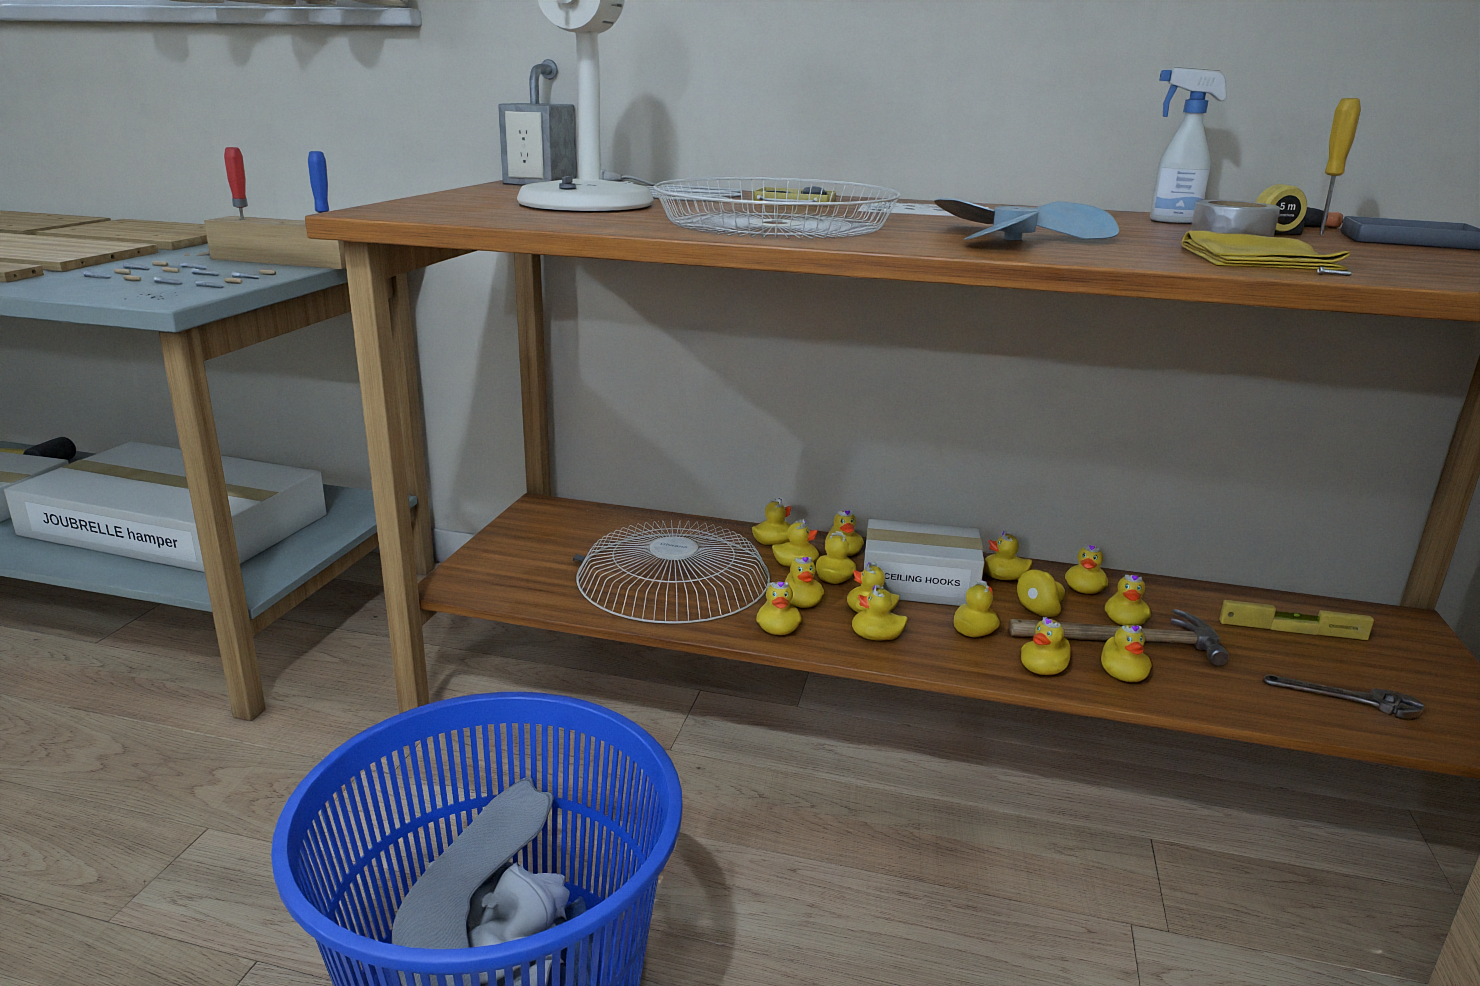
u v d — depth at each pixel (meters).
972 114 1.729
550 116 1.795
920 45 1.711
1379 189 1.618
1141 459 1.870
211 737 1.719
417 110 1.979
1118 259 1.216
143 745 1.693
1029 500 1.952
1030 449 1.916
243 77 2.046
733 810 1.582
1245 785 1.672
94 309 1.472
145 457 2.112
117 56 2.101
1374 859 1.516
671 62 1.824
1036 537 1.976
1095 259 1.211
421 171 2.023
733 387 2.022
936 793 1.633
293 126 2.058
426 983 0.969
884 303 1.885
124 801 1.563
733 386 2.022
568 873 1.448
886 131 1.774
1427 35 1.529
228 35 2.021
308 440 2.336
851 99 1.770
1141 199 1.711
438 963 0.931
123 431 2.468
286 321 1.742
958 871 1.472
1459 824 1.594
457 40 1.908
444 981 0.966
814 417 2.002
